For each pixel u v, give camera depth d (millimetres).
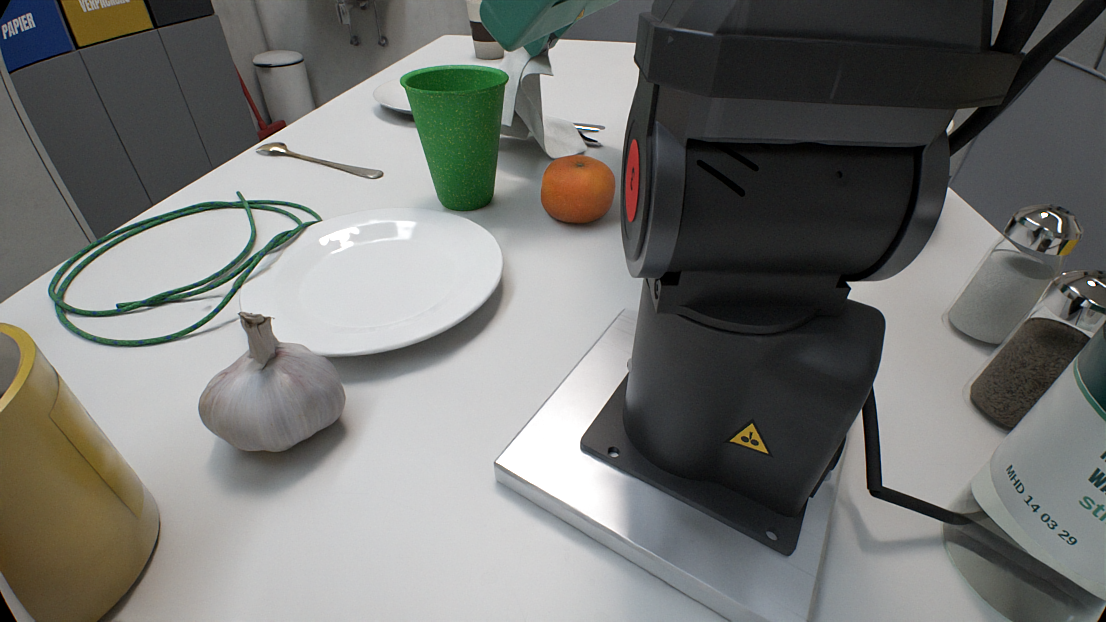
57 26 1330
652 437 208
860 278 158
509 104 477
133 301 322
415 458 237
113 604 178
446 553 202
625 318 301
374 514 214
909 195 135
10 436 137
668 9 124
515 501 220
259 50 2670
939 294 349
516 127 551
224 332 305
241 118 2080
